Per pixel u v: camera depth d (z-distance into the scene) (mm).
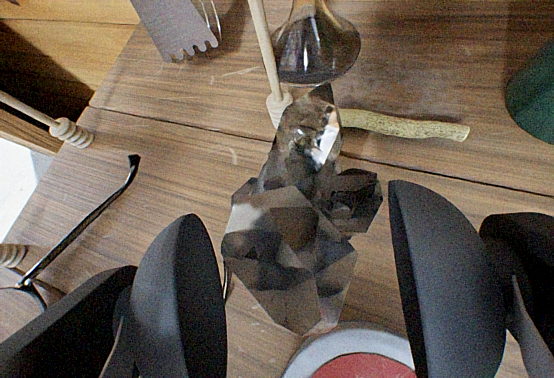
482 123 155
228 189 176
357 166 162
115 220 188
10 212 1234
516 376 112
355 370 102
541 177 137
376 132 168
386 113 171
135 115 228
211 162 188
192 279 64
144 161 202
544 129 136
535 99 133
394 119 154
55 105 884
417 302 55
